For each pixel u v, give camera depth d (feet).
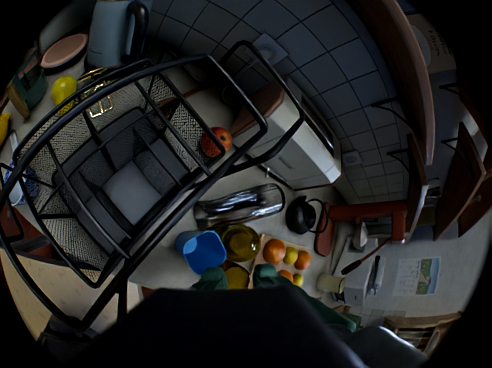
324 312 0.166
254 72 1.236
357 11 0.324
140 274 0.795
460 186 0.545
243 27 0.814
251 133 1.106
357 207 1.819
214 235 0.828
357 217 1.772
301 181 1.485
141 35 0.451
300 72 1.086
